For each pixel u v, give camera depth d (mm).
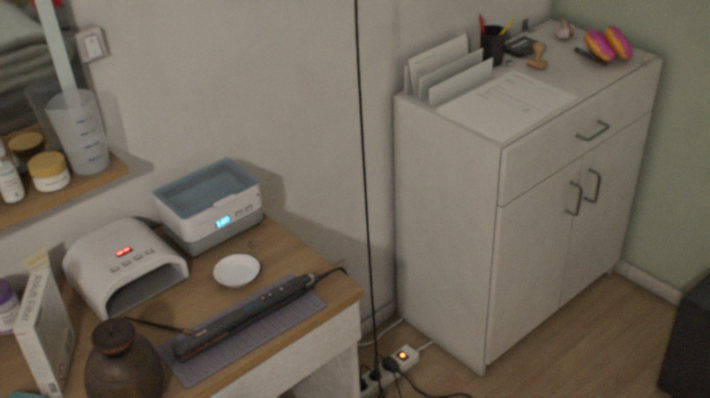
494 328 2112
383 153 2082
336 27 1767
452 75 1984
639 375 2219
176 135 1599
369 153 2043
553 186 1979
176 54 1514
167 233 1596
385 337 2382
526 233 1993
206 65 1573
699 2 1963
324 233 2062
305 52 1737
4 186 1297
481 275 2026
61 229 1512
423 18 1953
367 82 1917
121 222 1526
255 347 1351
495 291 2018
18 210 1309
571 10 2274
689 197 2237
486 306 2069
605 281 2539
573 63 2081
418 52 1998
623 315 2412
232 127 1690
